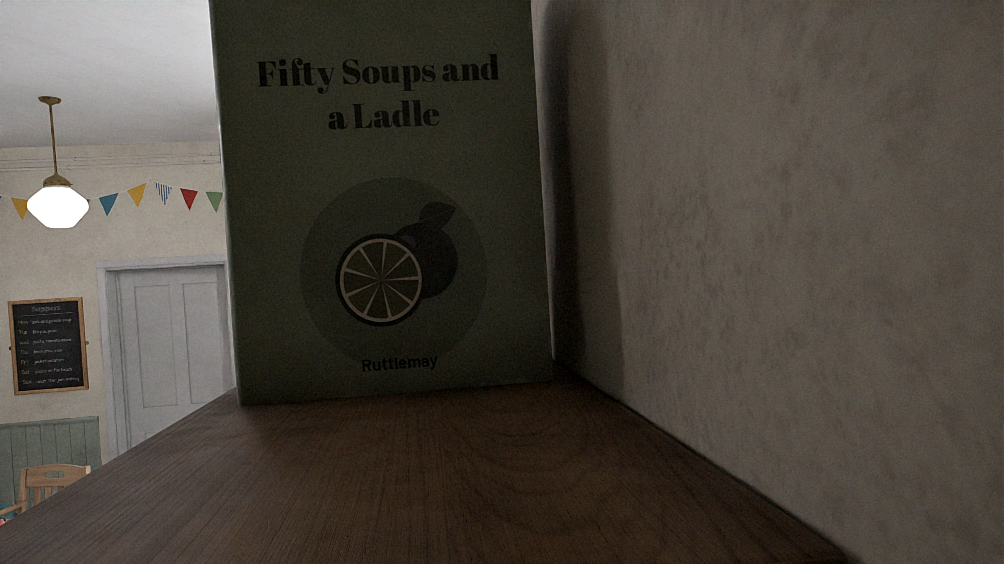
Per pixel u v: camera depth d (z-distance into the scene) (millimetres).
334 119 383
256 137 378
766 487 192
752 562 149
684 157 235
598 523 175
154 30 2626
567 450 246
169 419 4781
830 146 152
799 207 166
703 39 214
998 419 112
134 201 4572
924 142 124
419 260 389
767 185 180
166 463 264
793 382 174
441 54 389
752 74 184
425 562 158
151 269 4727
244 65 377
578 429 276
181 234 4624
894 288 134
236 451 276
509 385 391
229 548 175
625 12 289
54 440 4543
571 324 437
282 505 205
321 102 382
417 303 389
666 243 257
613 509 185
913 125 127
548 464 230
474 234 392
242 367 379
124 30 2610
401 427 300
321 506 202
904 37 128
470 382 393
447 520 184
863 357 145
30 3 2330
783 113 170
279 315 381
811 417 167
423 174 389
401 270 388
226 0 376
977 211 113
